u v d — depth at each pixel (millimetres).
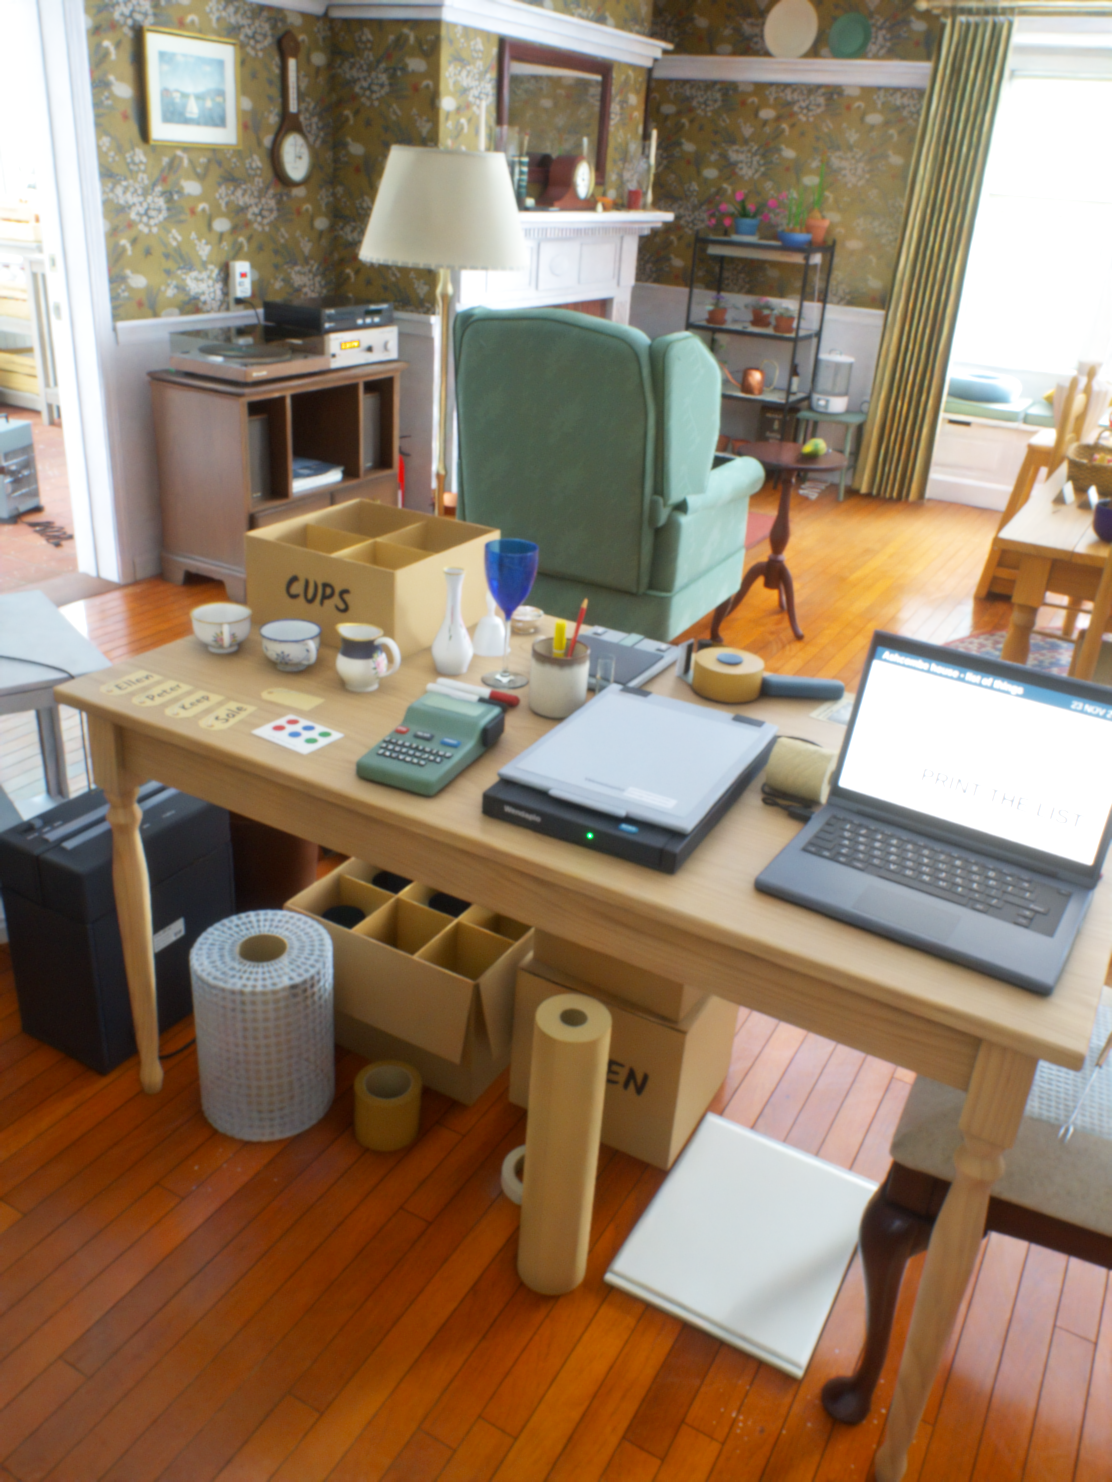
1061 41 5611
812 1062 2206
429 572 1880
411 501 5043
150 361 4142
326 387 4262
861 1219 1452
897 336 5913
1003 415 5978
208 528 4176
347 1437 1508
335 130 4607
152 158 3929
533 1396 1574
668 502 3355
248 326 4486
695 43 6077
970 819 1417
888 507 6054
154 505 4330
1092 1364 1673
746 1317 1693
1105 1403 1619
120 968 2013
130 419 4133
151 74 3819
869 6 5639
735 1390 1601
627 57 5388
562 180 5019
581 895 1398
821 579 4886
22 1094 2004
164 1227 1779
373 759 1508
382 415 4696
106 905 1944
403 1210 1836
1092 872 1355
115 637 3836
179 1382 1559
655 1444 1526
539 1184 1634
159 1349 1600
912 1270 1797
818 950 1243
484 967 2122
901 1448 1456
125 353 4041
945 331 5789
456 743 1543
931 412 5958
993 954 1228
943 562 5224
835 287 6155
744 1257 1786
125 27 3715
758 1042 2247
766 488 6253
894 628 4402
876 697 1466
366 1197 1854
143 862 1841
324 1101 1997
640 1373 1614
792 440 6353
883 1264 1441
